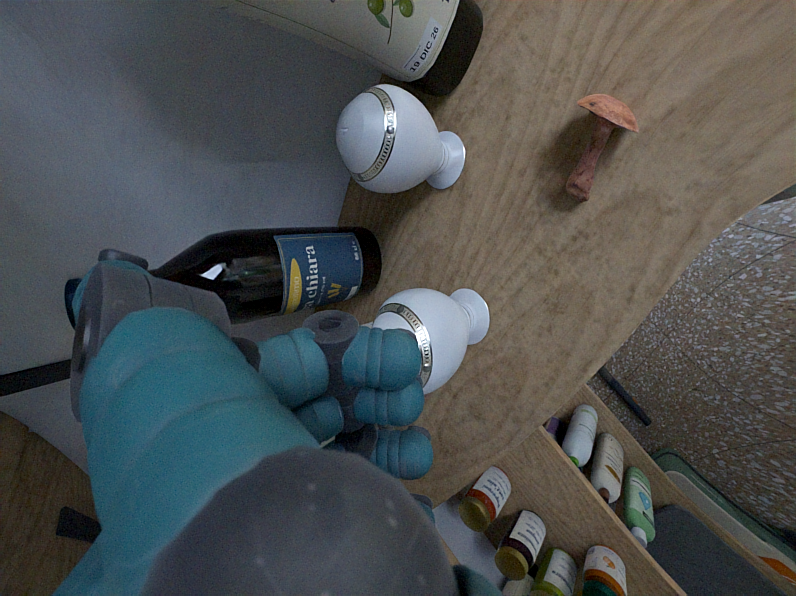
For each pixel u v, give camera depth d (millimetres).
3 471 182
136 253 205
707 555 534
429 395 274
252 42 169
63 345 193
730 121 95
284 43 184
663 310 820
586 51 128
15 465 190
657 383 857
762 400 661
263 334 382
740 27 93
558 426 776
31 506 197
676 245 115
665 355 828
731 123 95
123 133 149
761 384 657
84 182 147
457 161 206
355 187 309
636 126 108
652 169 118
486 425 229
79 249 167
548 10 136
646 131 116
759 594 502
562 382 177
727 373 696
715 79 97
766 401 657
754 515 711
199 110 177
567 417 787
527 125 167
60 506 225
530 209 177
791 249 600
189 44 144
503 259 198
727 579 523
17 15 106
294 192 281
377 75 253
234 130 204
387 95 141
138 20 121
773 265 616
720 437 725
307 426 67
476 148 198
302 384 56
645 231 127
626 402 935
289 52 191
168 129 169
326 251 241
